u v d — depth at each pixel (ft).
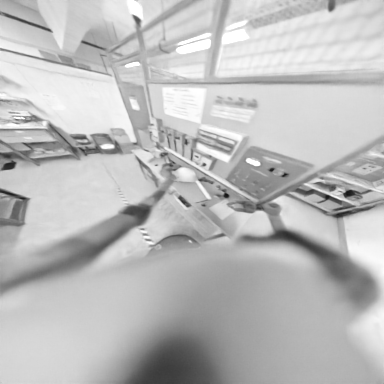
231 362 0.172
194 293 0.230
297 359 0.182
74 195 5.117
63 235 3.694
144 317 0.196
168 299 0.218
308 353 0.188
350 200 5.403
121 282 0.229
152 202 1.566
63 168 6.669
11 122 5.439
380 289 0.368
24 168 6.204
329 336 0.206
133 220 1.096
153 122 4.135
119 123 9.039
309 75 1.221
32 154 6.608
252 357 0.178
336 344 0.199
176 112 3.244
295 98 1.413
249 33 3.180
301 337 0.201
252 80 1.593
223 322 0.203
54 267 0.425
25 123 5.591
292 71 5.320
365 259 3.780
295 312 0.226
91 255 0.675
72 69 5.891
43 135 5.822
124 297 0.212
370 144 1.172
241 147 2.323
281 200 6.906
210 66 1.986
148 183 6.558
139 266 0.255
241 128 2.113
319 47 4.560
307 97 1.338
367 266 0.400
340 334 0.210
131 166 7.890
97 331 0.179
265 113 1.721
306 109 1.395
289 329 0.207
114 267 0.252
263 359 0.178
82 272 0.241
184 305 0.214
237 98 1.893
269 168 1.874
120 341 0.174
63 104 6.592
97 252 0.718
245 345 0.186
